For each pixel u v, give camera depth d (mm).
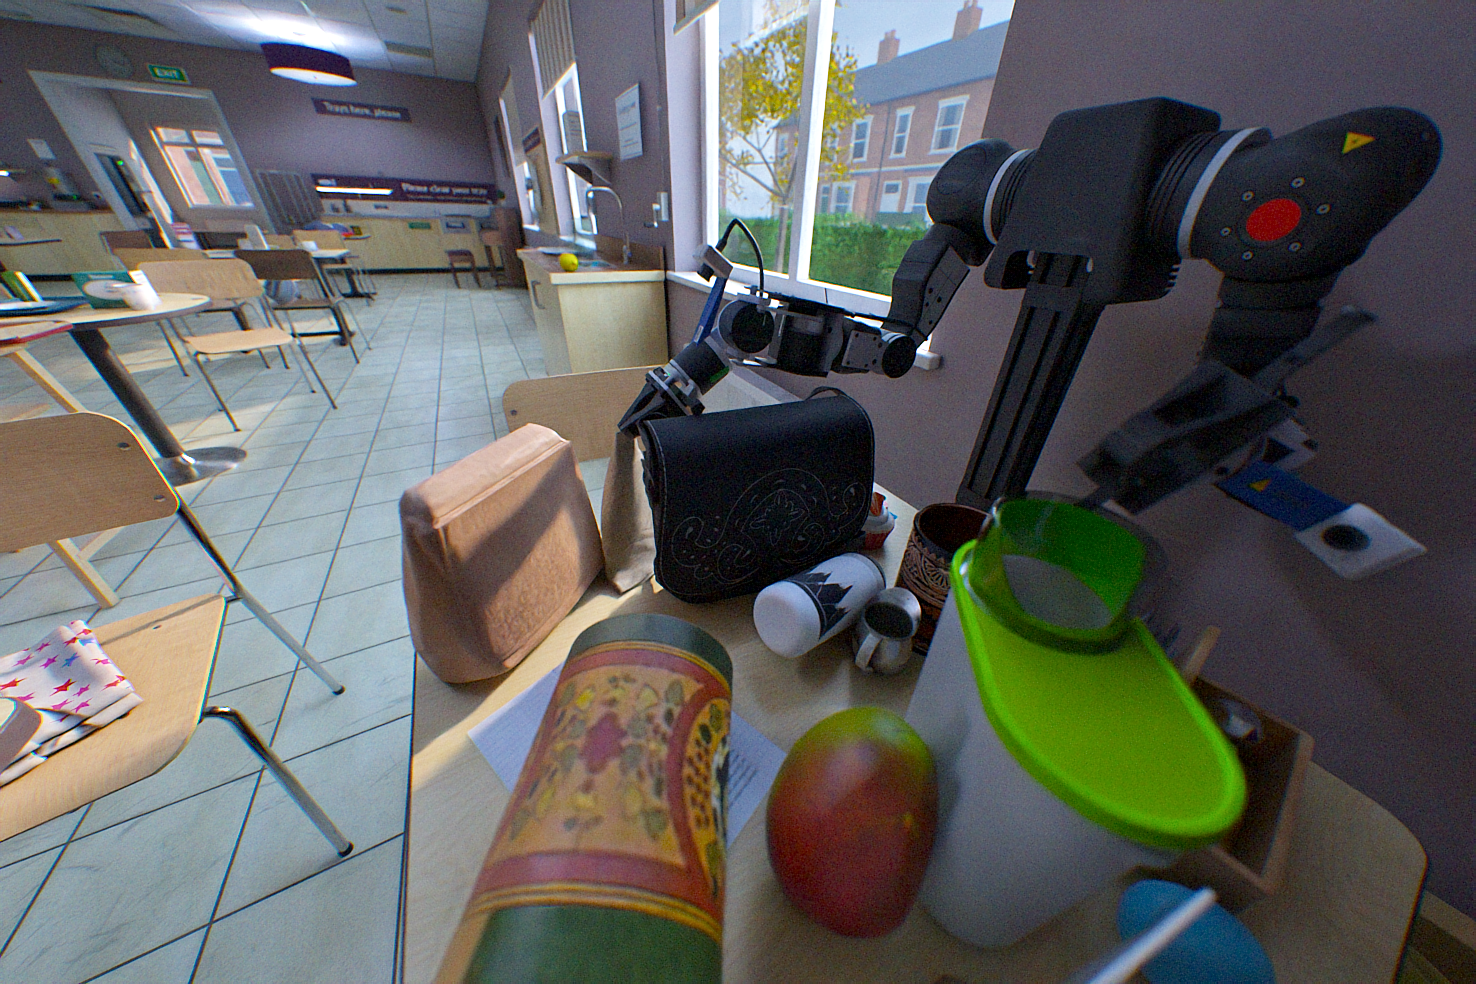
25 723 407
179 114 9343
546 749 268
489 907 206
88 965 769
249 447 2372
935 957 287
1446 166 423
